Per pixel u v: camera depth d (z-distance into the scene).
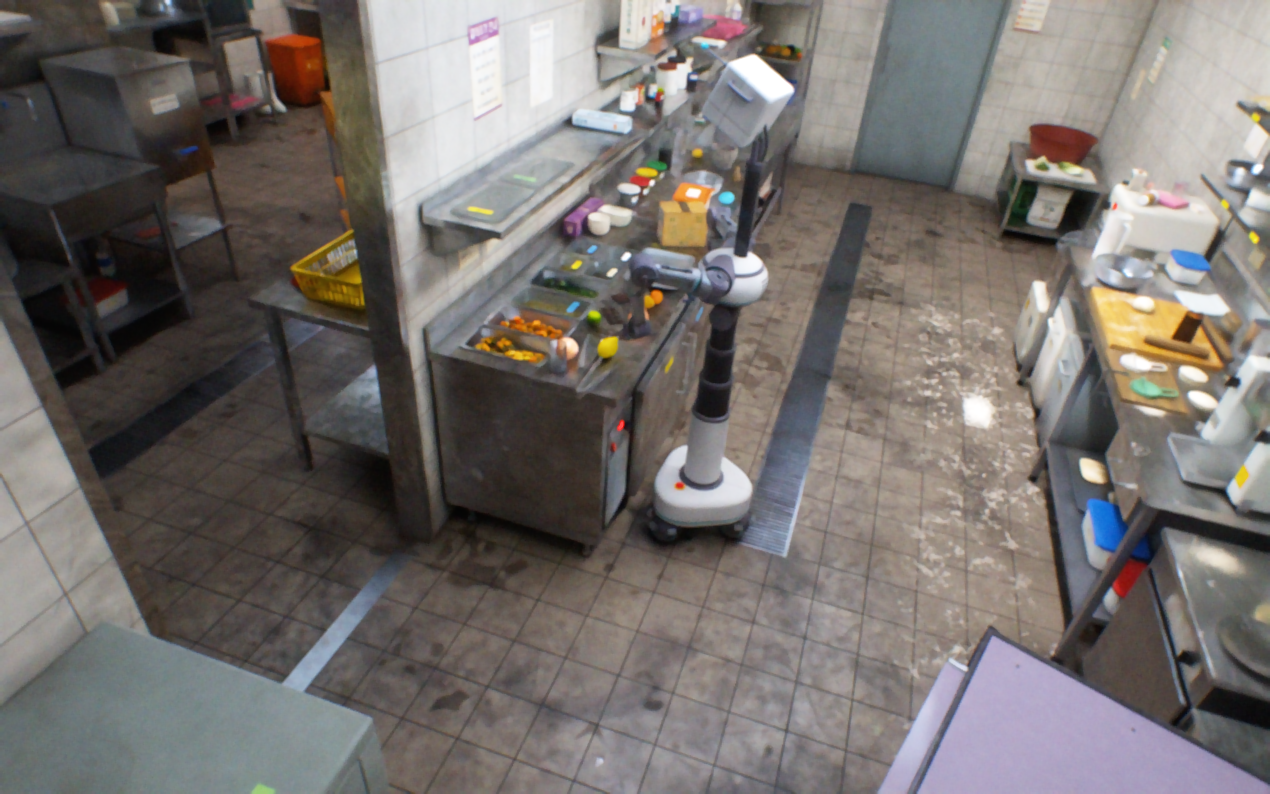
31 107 3.434
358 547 3.050
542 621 2.836
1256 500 2.318
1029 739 1.431
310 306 2.871
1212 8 4.837
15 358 1.362
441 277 2.694
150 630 1.806
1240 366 3.119
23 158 3.758
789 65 7.044
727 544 3.239
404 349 2.570
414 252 2.493
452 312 2.782
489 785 2.327
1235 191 3.443
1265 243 2.925
